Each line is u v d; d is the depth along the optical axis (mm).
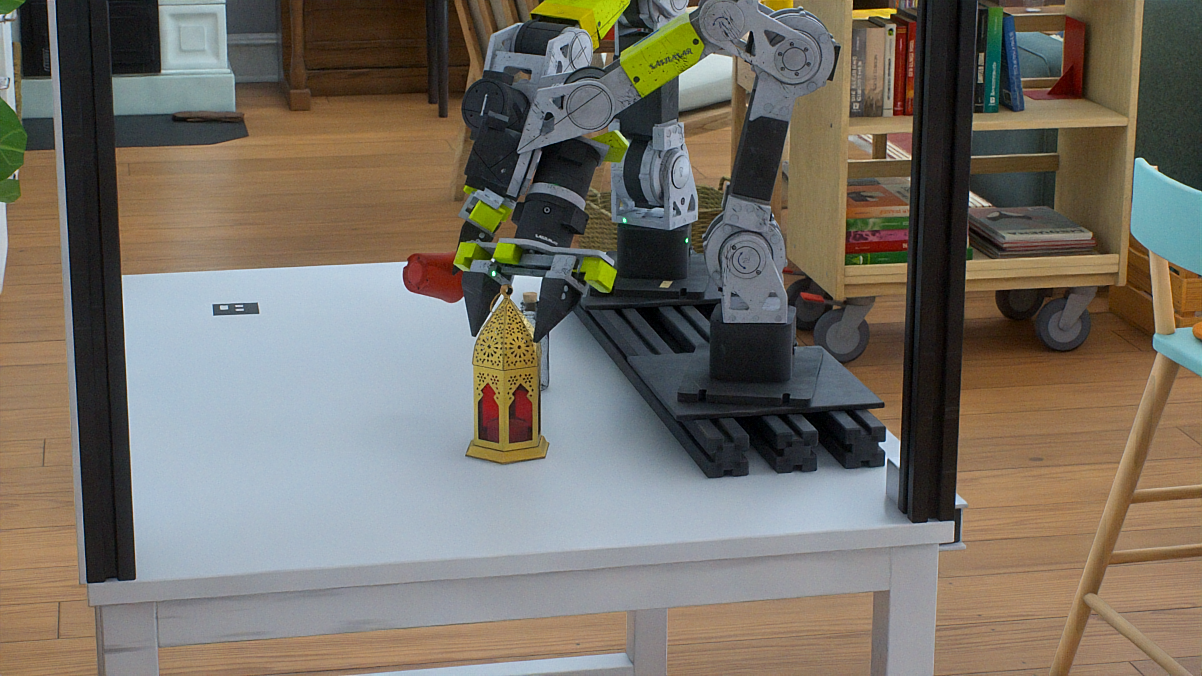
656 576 2163
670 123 2773
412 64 8686
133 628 2072
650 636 3262
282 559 2101
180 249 6441
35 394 5195
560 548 2129
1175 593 4133
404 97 8610
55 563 4244
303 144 7796
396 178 7307
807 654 3876
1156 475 4721
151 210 6881
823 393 2413
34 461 4771
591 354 2711
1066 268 5430
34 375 5330
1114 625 3630
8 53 6705
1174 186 3379
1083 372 5388
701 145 7810
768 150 2369
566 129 2358
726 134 7987
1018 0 8892
